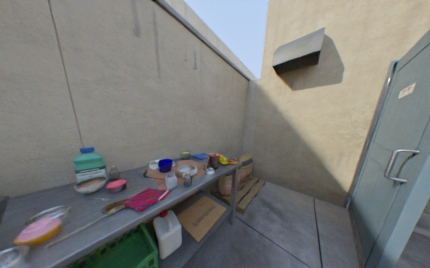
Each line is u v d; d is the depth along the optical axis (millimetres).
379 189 687
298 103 1386
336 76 1143
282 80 1470
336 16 1092
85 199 412
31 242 248
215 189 1419
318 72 1229
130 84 644
